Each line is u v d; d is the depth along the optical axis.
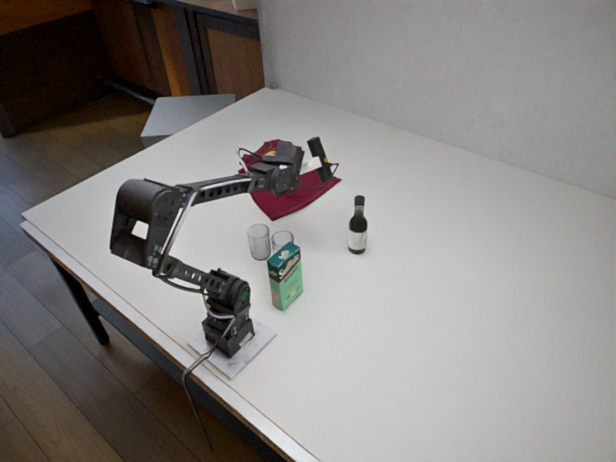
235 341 1.117
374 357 1.131
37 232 1.548
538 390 1.050
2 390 1.968
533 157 1.660
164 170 1.797
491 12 1.491
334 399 1.053
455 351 1.135
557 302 1.236
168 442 1.772
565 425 0.987
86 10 3.740
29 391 1.960
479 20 1.528
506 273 1.322
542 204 1.548
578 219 1.484
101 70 4.028
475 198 1.587
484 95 1.654
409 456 0.952
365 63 1.907
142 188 0.739
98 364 2.046
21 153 3.455
